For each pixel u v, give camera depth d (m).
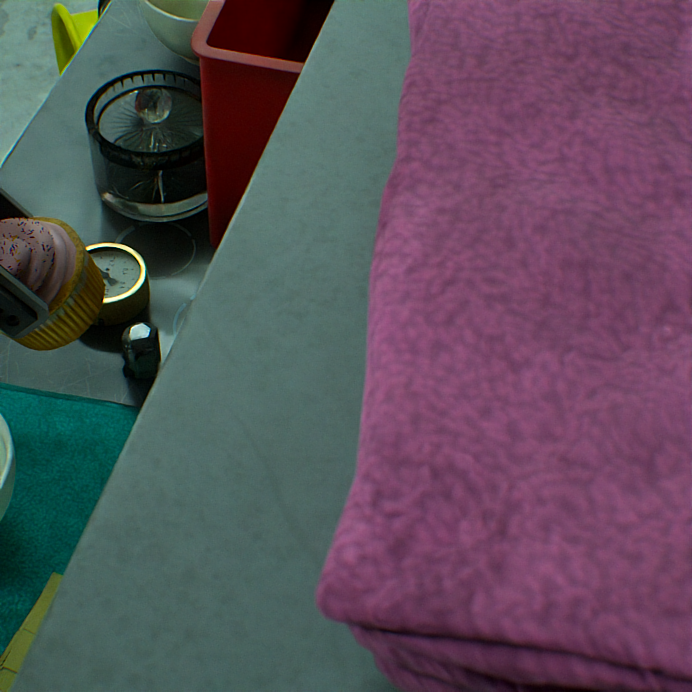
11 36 2.579
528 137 0.246
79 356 0.892
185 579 0.226
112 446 0.841
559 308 0.216
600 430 0.197
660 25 0.273
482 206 0.231
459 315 0.213
